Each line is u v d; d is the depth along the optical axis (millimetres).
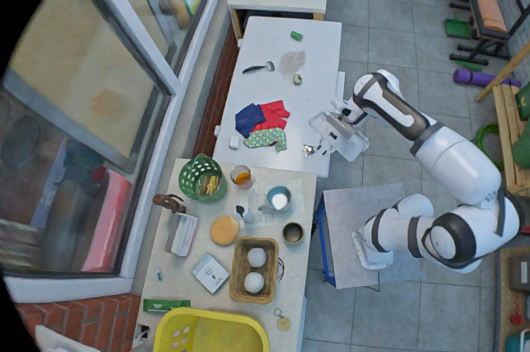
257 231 1002
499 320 1578
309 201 1031
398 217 798
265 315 910
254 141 1173
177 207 950
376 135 2105
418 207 807
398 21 2481
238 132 1201
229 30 1528
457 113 2147
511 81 2113
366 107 678
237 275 926
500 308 1596
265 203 971
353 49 2380
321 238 1674
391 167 2018
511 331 1539
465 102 2179
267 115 1203
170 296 937
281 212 987
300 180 1058
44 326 512
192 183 1037
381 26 2463
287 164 1145
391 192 1219
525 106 1789
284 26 1391
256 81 1284
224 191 1026
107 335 751
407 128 570
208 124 1416
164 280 955
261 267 954
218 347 877
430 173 569
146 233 1023
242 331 892
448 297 1716
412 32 2434
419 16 2501
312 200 1032
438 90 2221
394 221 765
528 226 1706
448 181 519
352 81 2270
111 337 774
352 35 2433
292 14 1815
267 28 1390
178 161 1101
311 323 1704
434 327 1661
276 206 1010
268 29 1388
